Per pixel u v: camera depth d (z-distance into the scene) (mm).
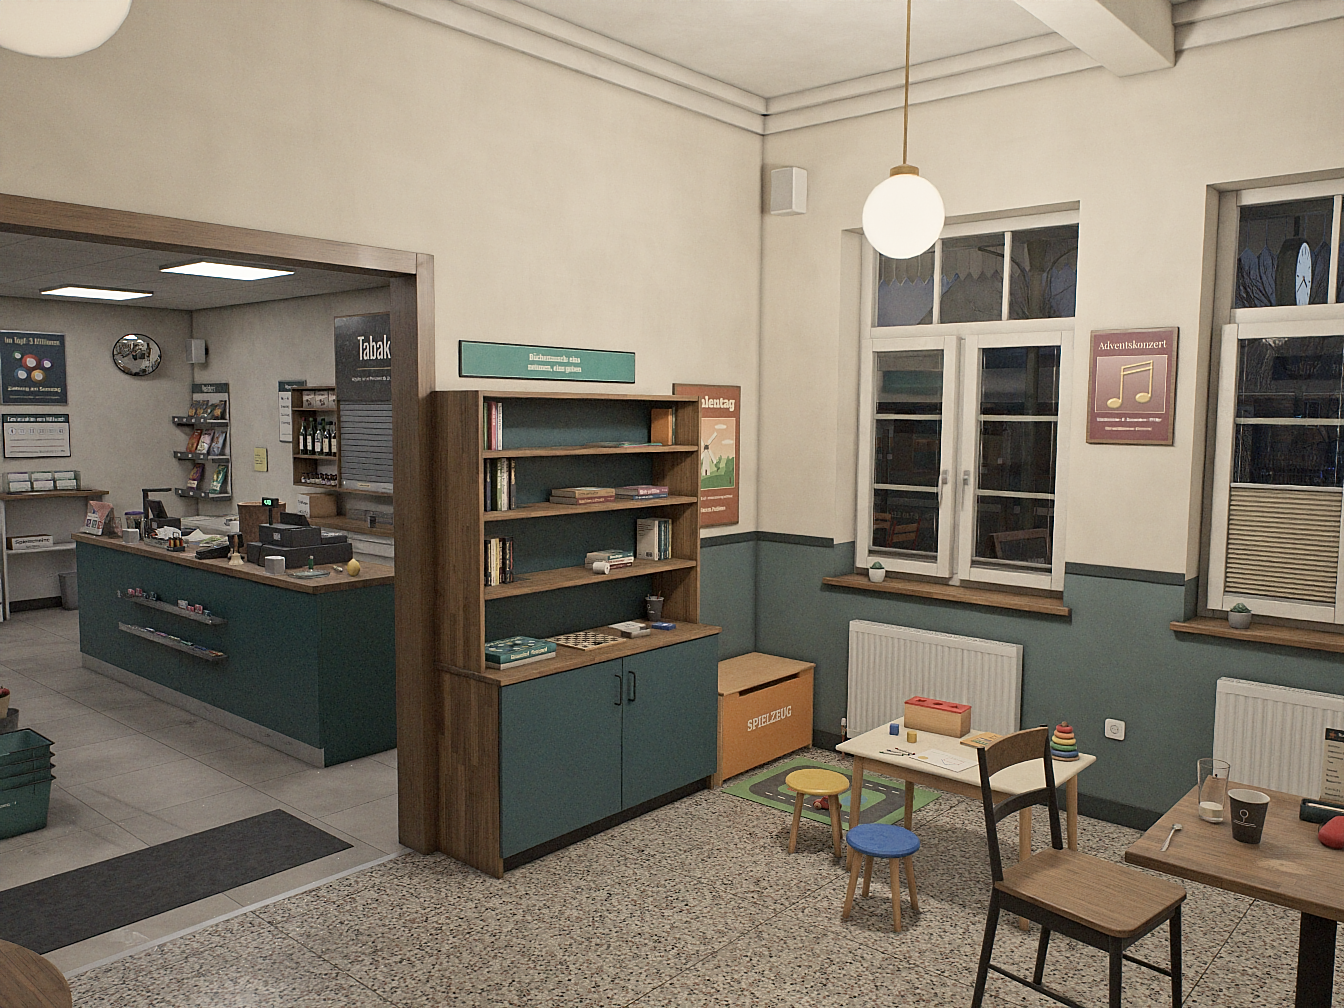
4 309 8840
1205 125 4170
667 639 4596
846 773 5167
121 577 6634
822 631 5515
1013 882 2954
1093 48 4019
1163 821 2662
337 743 5241
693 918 3685
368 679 5352
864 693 5252
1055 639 4698
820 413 5439
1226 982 3300
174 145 3290
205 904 3757
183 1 3282
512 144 4302
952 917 3710
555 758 4132
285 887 3896
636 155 4854
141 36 3196
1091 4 3589
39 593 9160
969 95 4804
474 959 3398
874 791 4925
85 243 5957
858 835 3726
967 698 4892
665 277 5060
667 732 4640
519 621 4482
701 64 4911
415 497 4072
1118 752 4547
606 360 4776
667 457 4989
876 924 3654
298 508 8389
